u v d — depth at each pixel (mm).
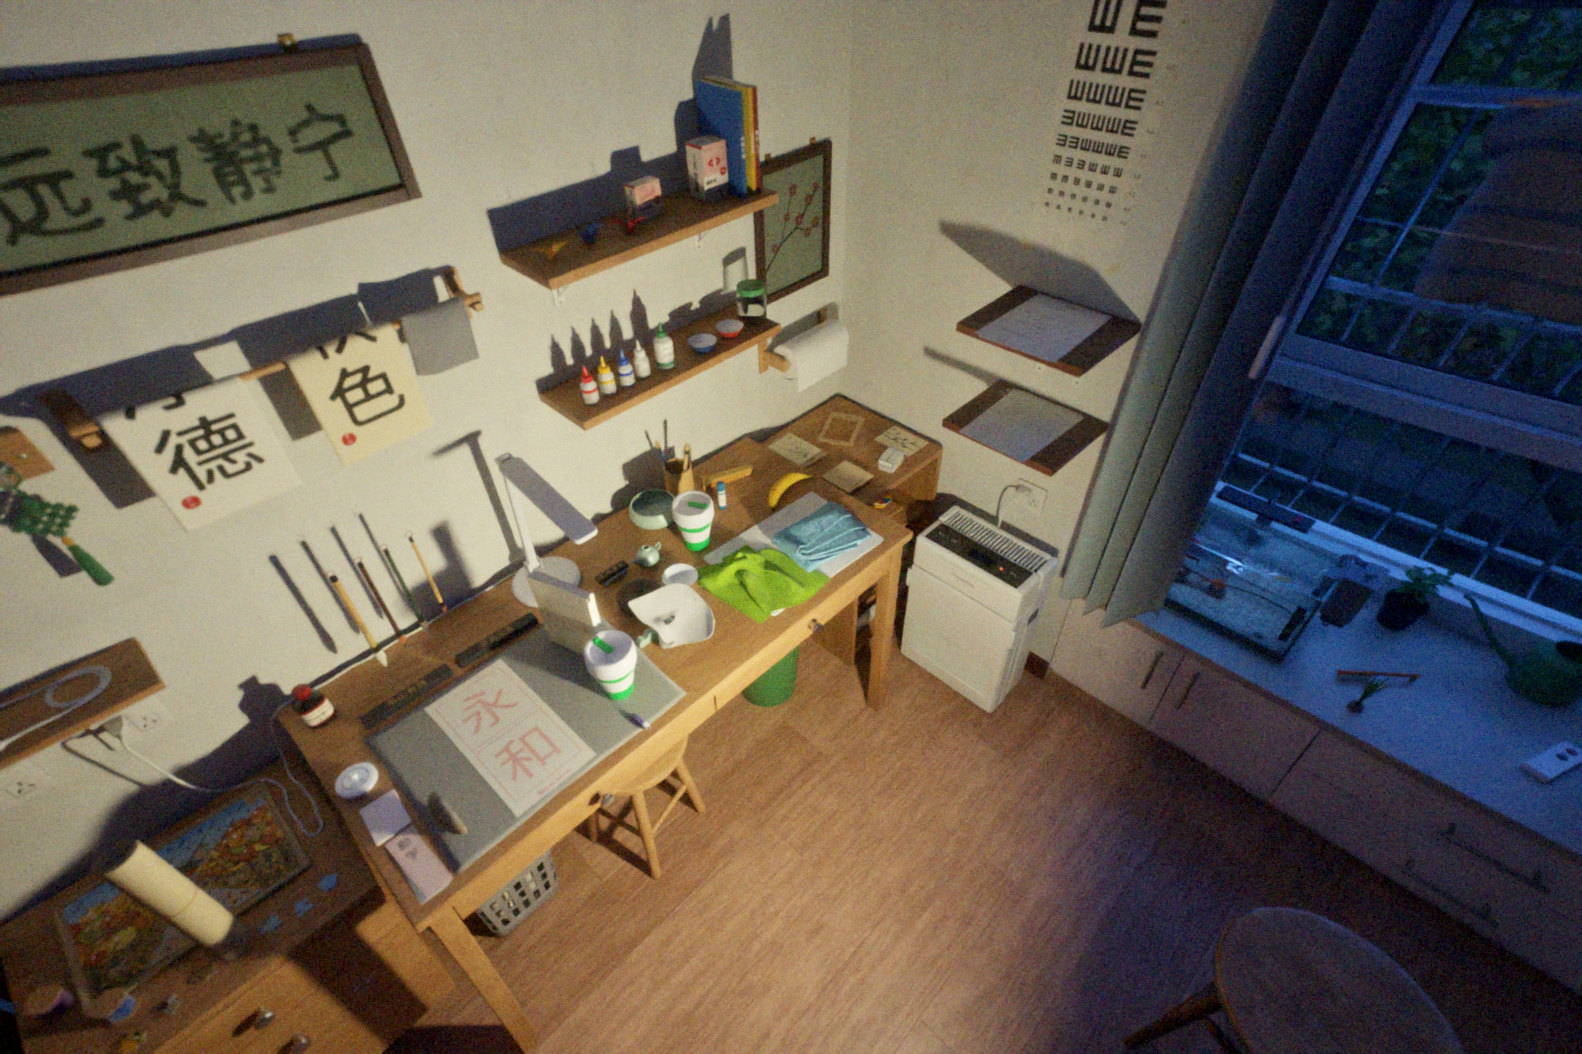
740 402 2209
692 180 1657
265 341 1302
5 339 1105
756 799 2237
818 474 2210
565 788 1458
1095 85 1559
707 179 1636
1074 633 2318
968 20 1671
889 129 1924
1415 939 1967
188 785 1504
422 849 1382
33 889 1491
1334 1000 1465
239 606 1481
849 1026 1830
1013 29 1617
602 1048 1815
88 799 1473
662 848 2141
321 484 1475
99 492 1251
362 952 1543
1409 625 2055
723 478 2098
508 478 1567
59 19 1013
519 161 1451
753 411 2270
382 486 1560
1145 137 1541
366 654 1724
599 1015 1861
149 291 1176
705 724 2424
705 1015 1853
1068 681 2512
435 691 1630
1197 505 1811
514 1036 1737
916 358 2223
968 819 2180
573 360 1737
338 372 1311
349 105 1229
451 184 1387
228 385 1215
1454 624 2071
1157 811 2192
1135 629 2149
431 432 1578
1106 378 1841
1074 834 2146
